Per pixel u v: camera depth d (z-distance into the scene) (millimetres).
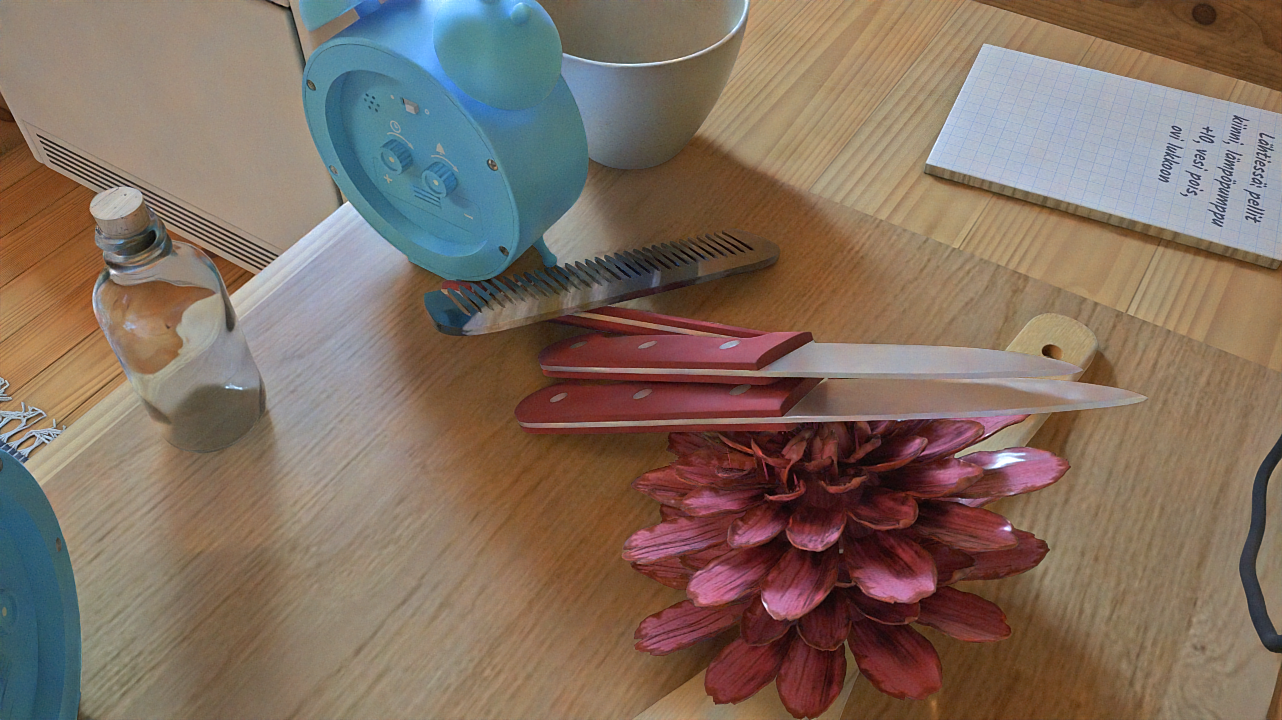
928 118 524
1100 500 377
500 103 366
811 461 301
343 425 402
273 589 357
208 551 367
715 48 436
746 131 518
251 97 1228
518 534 370
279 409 407
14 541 315
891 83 543
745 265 436
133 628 348
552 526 372
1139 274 453
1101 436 396
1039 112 517
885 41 567
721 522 328
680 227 471
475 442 396
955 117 514
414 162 419
